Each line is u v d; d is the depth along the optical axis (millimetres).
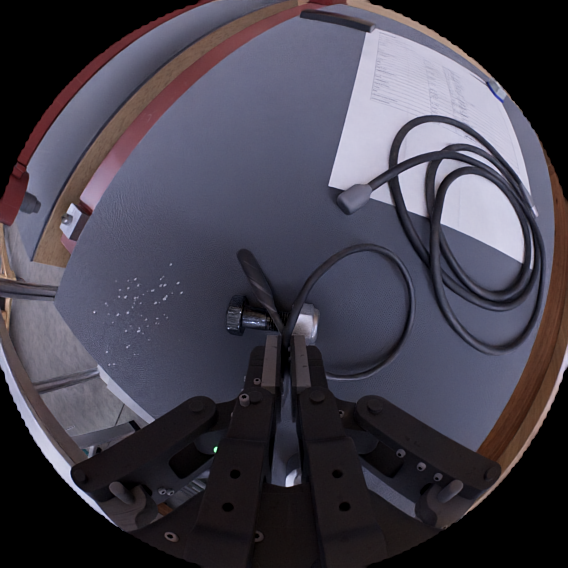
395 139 154
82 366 1102
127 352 163
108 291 169
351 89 169
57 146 201
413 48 171
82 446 633
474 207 151
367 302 153
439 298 141
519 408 182
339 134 165
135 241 170
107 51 75
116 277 169
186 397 156
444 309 141
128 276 168
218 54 211
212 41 219
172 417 64
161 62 196
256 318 139
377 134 162
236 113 174
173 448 54
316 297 156
